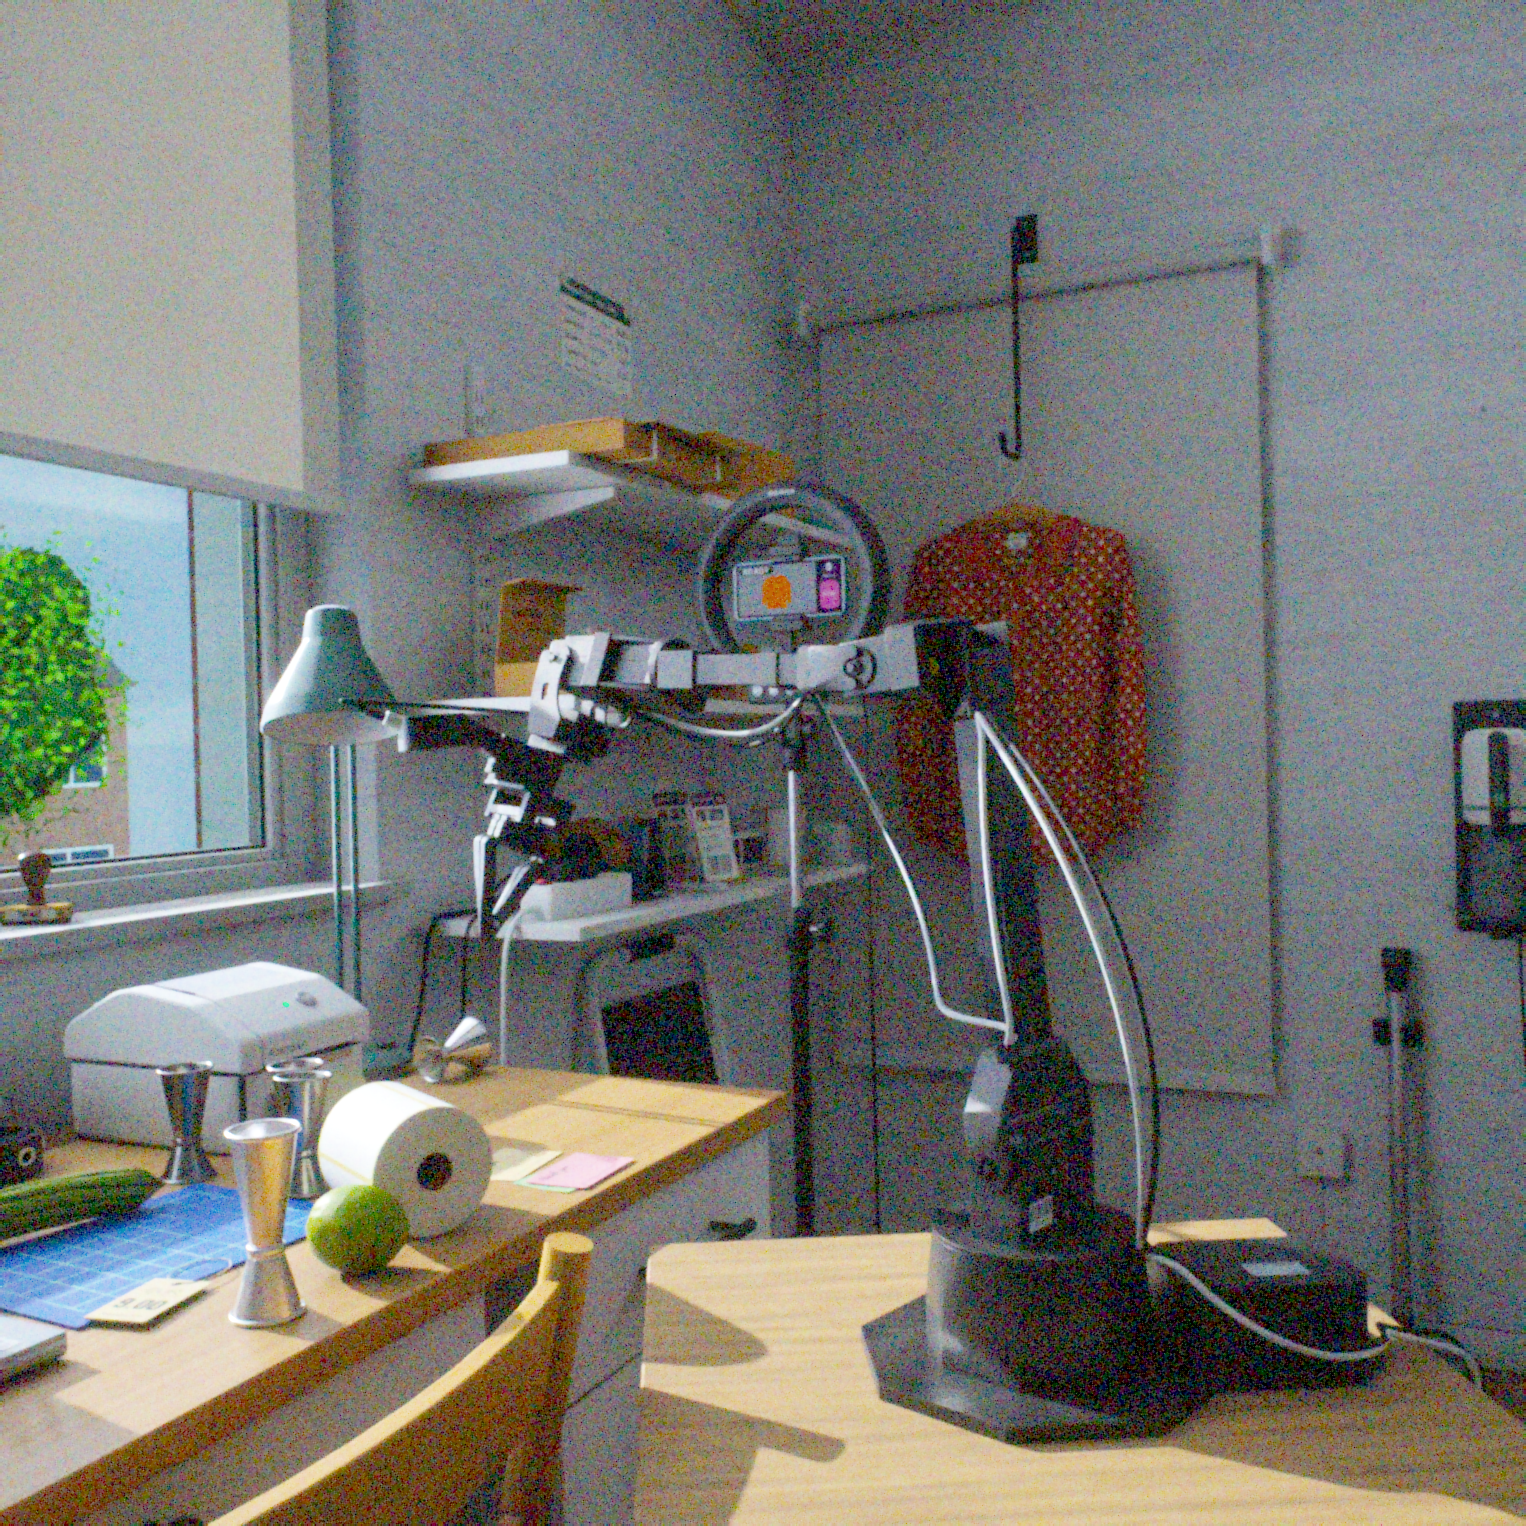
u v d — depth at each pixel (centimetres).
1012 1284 82.6
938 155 288.6
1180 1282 86.1
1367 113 255.2
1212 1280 86.3
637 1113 138.5
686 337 263.5
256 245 173.0
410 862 192.3
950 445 285.0
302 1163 114.7
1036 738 268.6
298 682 127.2
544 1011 219.5
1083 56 276.1
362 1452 65.8
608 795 236.9
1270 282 262.1
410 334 194.2
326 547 189.3
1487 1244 250.2
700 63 270.2
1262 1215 265.9
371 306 187.3
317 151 182.7
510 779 110.1
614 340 240.8
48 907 145.6
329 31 187.6
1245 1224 112.2
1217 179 266.1
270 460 174.2
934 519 286.6
